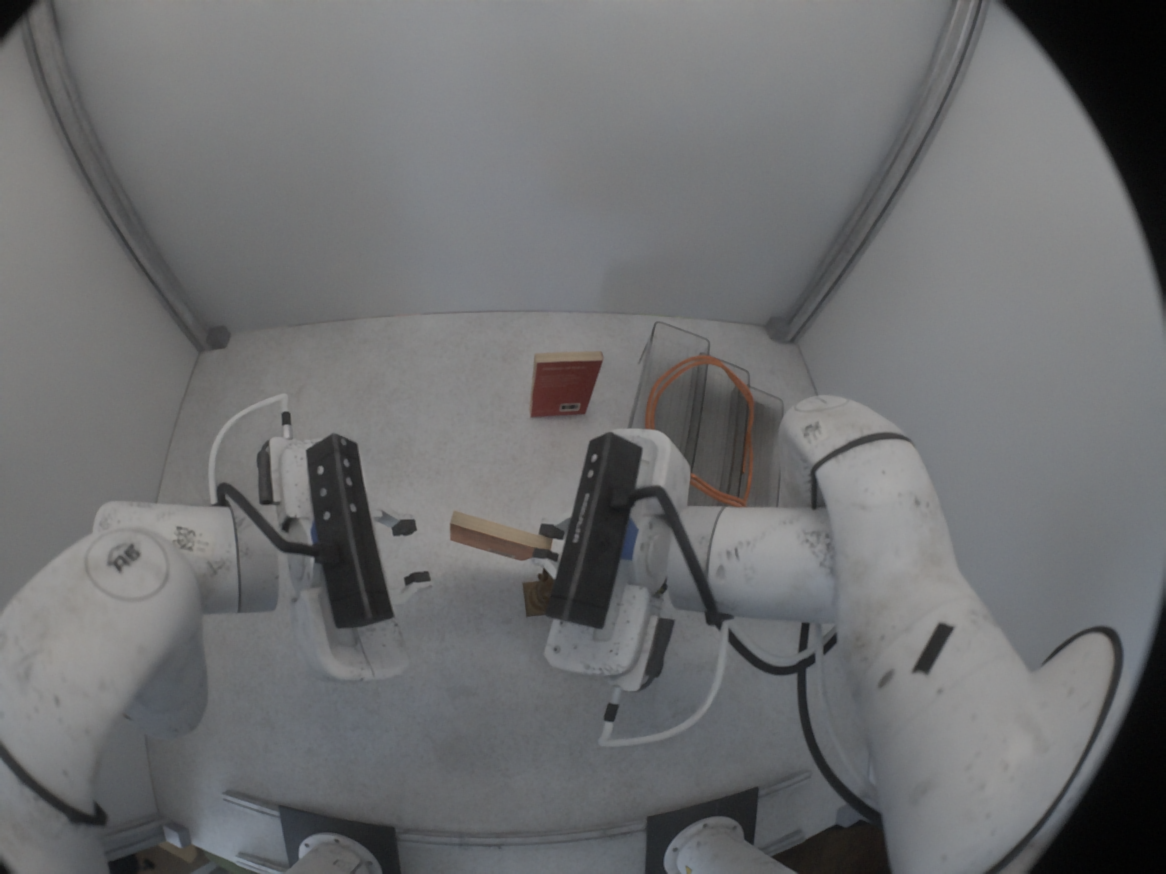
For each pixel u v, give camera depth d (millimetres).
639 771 468
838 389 669
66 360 361
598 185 529
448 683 520
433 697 511
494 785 459
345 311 746
